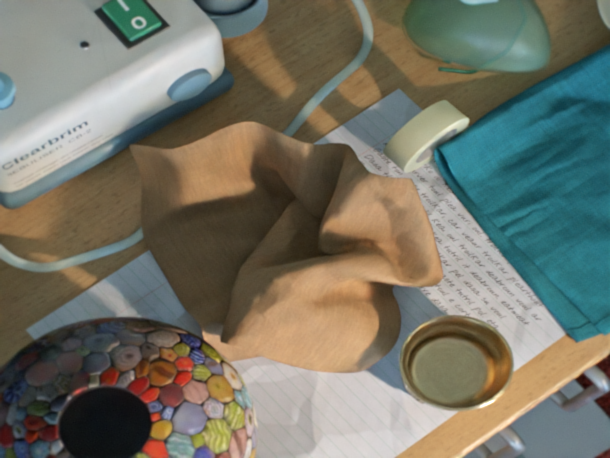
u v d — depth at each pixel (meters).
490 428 0.788
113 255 0.819
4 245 0.819
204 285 0.811
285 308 0.751
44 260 0.817
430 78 0.865
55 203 0.830
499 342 0.768
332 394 0.792
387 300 0.797
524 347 0.804
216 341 0.779
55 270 0.798
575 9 0.885
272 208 0.829
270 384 0.793
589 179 0.838
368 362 0.783
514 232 0.824
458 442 0.785
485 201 0.830
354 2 0.857
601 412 1.631
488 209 0.829
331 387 0.793
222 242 0.813
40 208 0.828
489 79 0.866
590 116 0.854
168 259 0.814
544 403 1.633
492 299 0.814
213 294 0.809
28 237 0.822
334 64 0.867
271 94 0.859
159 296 0.810
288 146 0.782
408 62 0.869
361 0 0.857
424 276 0.784
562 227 0.827
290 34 0.874
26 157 0.758
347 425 0.786
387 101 0.858
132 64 0.758
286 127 0.851
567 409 1.040
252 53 0.868
